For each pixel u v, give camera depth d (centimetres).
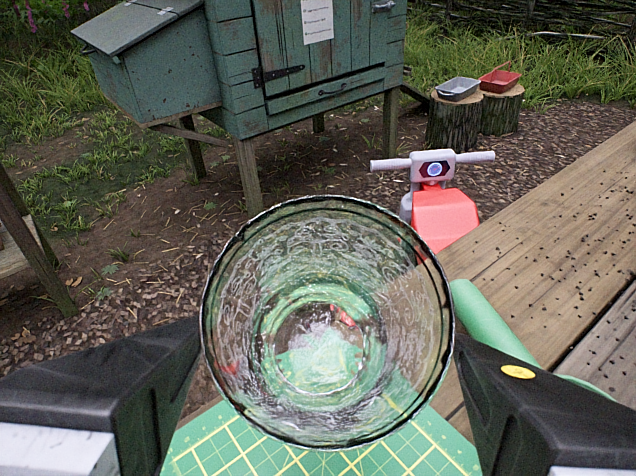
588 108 284.5
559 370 30.5
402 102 303.4
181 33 140.1
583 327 33.7
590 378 29.9
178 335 10.8
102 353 9.2
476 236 43.8
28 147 287.0
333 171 232.1
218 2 133.5
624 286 37.2
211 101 158.4
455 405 28.9
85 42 150.1
